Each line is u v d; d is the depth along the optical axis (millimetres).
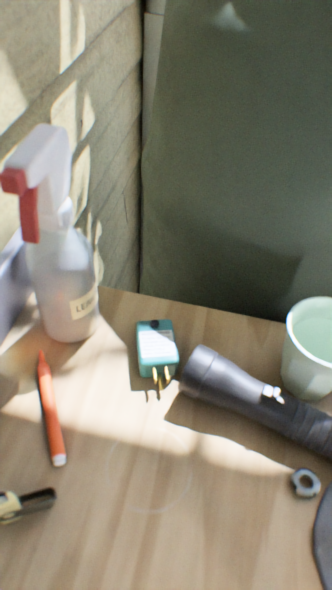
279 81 404
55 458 400
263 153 450
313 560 367
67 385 463
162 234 638
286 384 471
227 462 419
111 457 415
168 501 392
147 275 777
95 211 840
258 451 429
